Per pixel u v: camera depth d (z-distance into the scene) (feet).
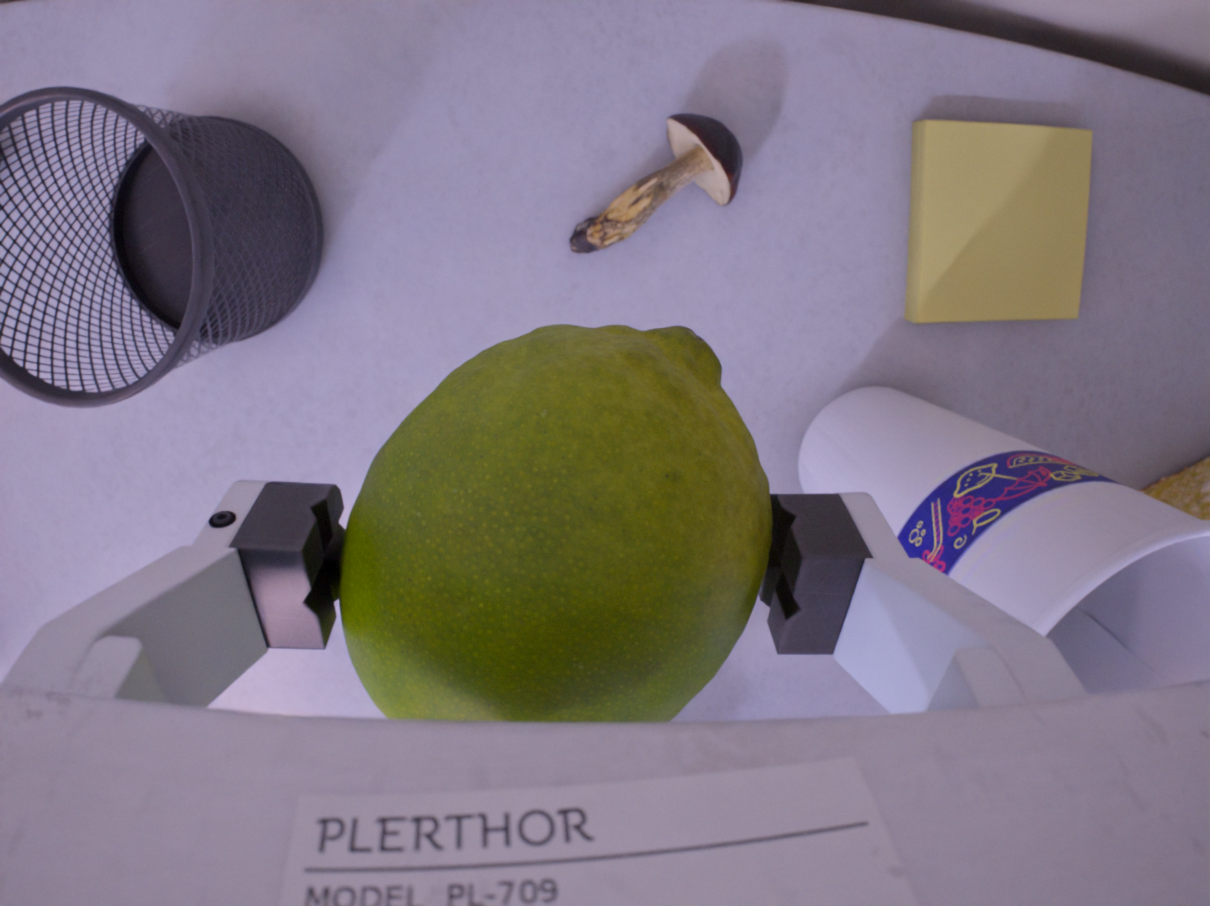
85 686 0.203
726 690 1.083
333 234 0.836
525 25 0.775
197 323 0.557
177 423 0.896
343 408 0.905
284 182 0.735
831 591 0.302
